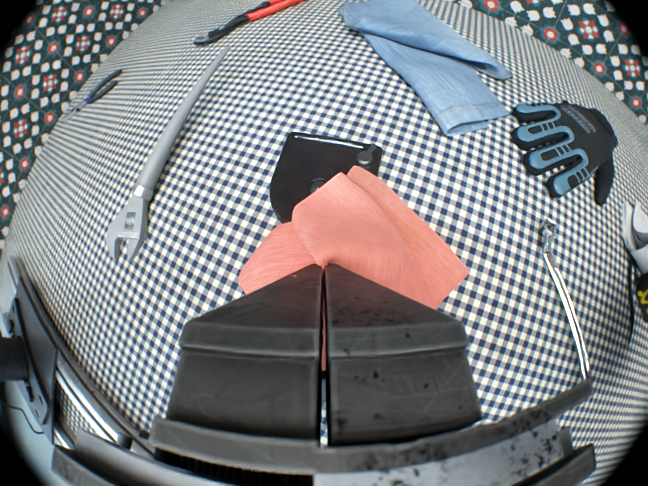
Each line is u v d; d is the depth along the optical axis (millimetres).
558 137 205
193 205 240
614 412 118
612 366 140
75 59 330
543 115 214
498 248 197
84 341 215
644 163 190
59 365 178
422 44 251
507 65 256
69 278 240
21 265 262
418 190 219
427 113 241
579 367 153
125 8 365
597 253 179
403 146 233
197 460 54
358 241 138
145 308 217
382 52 262
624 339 144
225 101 276
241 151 250
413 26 258
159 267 227
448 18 294
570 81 244
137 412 188
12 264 236
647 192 179
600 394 135
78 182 284
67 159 309
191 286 218
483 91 236
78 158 301
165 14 425
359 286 78
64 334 220
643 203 177
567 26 204
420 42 249
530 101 236
